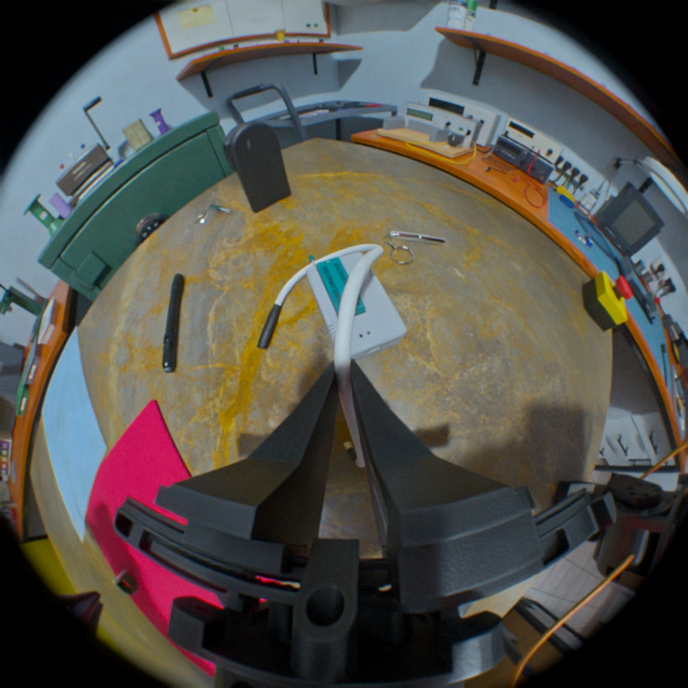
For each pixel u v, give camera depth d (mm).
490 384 162
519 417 149
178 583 82
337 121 810
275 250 224
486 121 362
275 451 51
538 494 118
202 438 151
